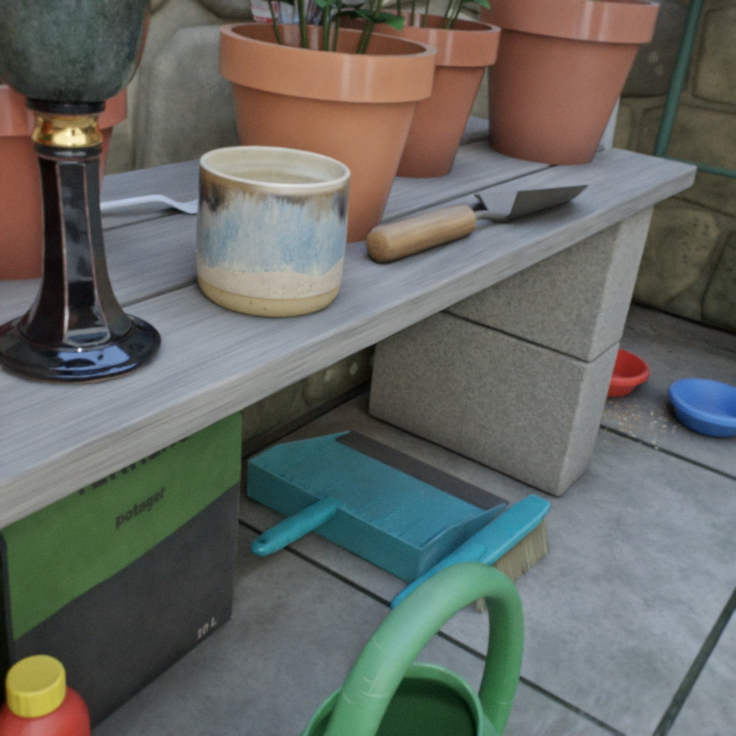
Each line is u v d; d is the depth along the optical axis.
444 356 1.176
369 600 0.936
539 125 0.983
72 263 0.451
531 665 0.877
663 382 1.488
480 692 0.674
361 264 0.651
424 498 1.106
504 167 0.970
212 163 0.562
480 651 0.887
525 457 1.150
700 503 1.168
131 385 0.456
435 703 0.648
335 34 0.673
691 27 1.520
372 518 0.984
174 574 0.778
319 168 0.584
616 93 0.988
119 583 0.717
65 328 0.456
